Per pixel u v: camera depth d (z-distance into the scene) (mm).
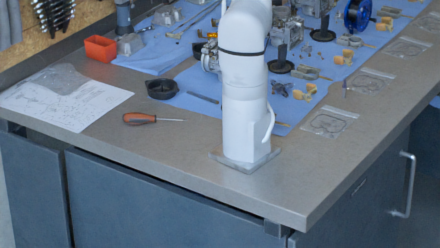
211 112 2088
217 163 1902
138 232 2081
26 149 2154
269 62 2287
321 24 2402
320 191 1809
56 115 2075
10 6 2068
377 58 2324
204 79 2229
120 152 1962
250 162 1879
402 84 2200
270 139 1901
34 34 2201
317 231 1901
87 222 2175
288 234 1829
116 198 2073
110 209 2103
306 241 1864
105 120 2061
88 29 2395
